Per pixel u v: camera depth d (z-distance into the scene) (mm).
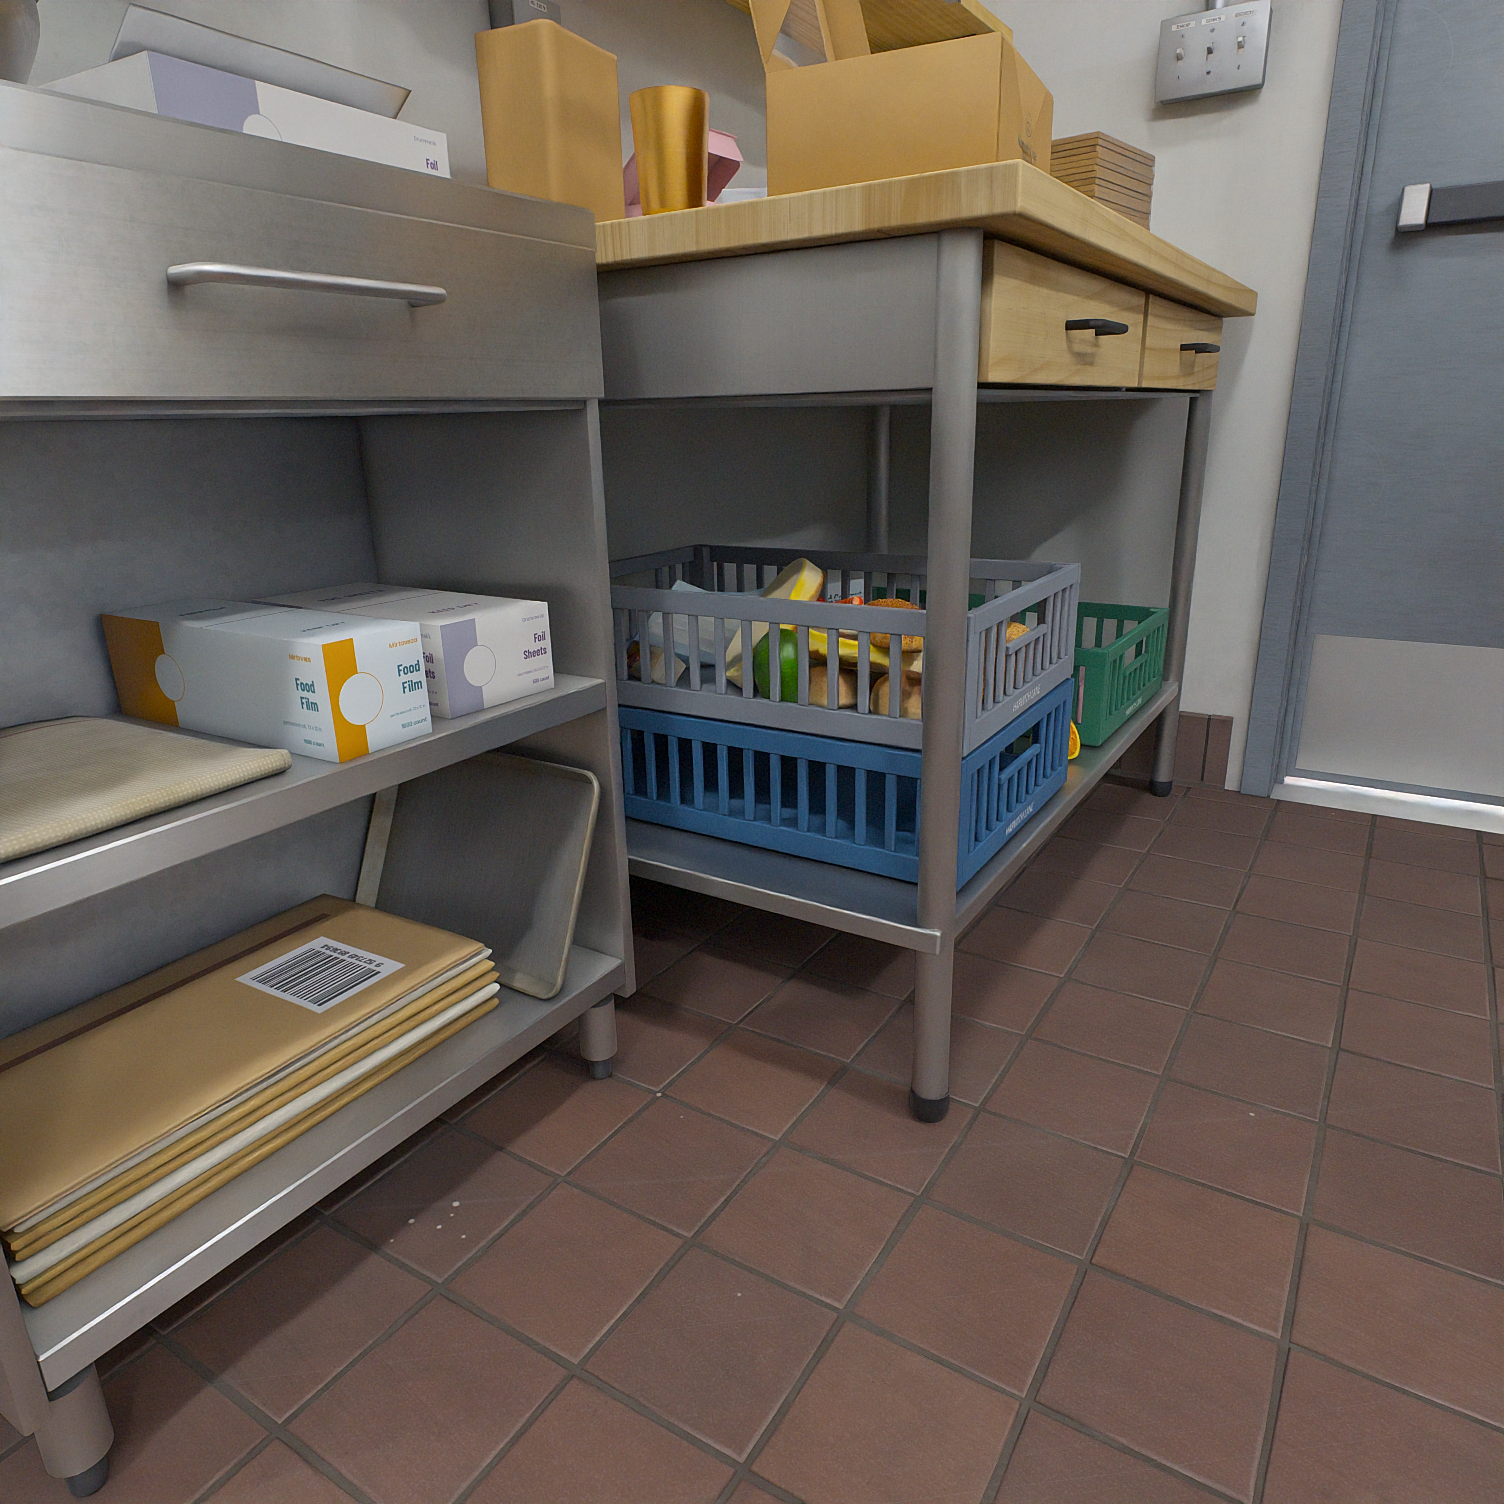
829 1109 1132
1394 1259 915
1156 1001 1323
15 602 890
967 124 831
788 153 899
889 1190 1010
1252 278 1785
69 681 936
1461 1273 901
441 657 907
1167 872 1683
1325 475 1864
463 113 1242
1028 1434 767
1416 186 1670
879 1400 796
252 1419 794
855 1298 890
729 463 1817
